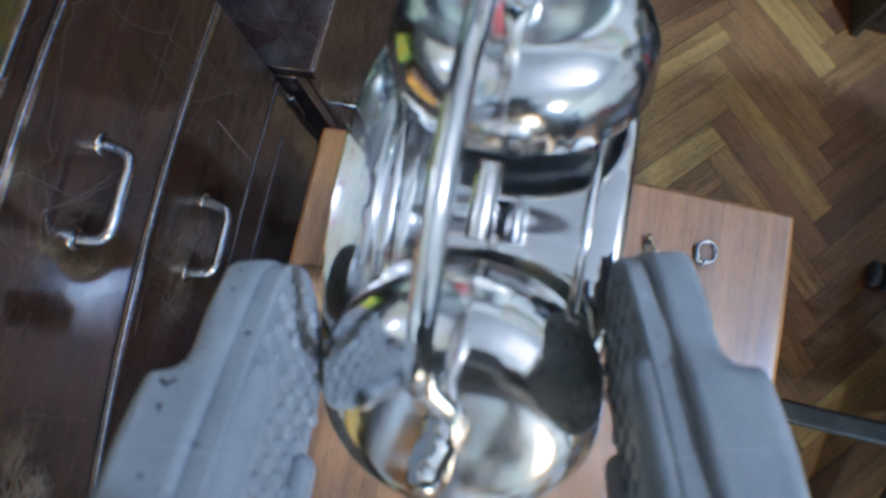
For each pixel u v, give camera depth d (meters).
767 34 1.128
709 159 1.095
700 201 0.522
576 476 0.491
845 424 0.885
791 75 1.111
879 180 1.066
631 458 0.078
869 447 0.987
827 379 1.014
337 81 0.740
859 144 1.080
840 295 1.037
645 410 0.066
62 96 0.313
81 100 0.330
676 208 0.522
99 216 0.371
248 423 0.068
